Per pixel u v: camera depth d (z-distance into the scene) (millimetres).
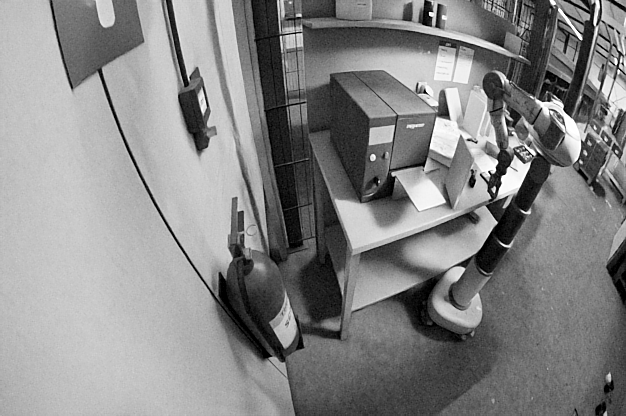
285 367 1259
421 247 1431
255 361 658
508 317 1315
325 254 1815
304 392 1179
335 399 1149
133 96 225
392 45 933
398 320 1445
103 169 163
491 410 928
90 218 137
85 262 122
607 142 2209
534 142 547
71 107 105
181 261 340
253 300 477
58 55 72
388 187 789
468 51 1013
